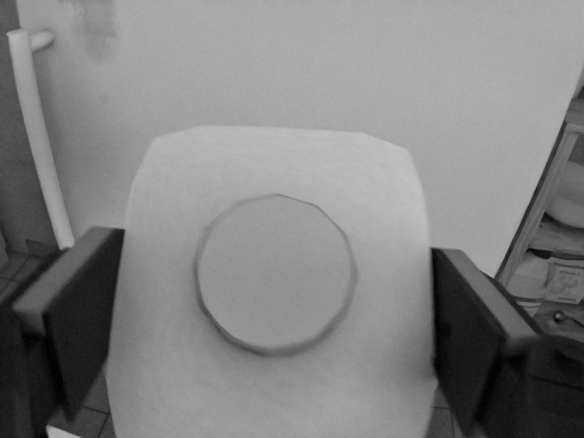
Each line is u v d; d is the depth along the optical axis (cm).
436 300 9.0
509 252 99.1
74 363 6.7
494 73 39.7
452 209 49.4
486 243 51.6
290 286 7.3
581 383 5.0
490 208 48.6
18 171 139.2
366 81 42.1
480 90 40.9
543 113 41.2
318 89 43.3
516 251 97.7
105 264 8.1
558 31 36.2
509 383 6.1
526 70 39.0
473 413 6.8
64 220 51.1
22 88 40.2
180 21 40.7
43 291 6.4
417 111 43.2
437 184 47.8
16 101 122.9
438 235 51.8
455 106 42.3
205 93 45.0
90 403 118.2
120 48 43.0
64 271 7.1
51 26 42.1
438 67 40.3
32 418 5.5
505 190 47.0
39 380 5.8
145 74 44.4
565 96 39.7
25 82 39.9
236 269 7.4
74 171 53.2
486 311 7.0
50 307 6.0
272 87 43.7
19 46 37.7
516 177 45.9
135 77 44.8
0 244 149.8
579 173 108.0
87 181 53.9
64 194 55.7
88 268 7.3
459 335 7.7
